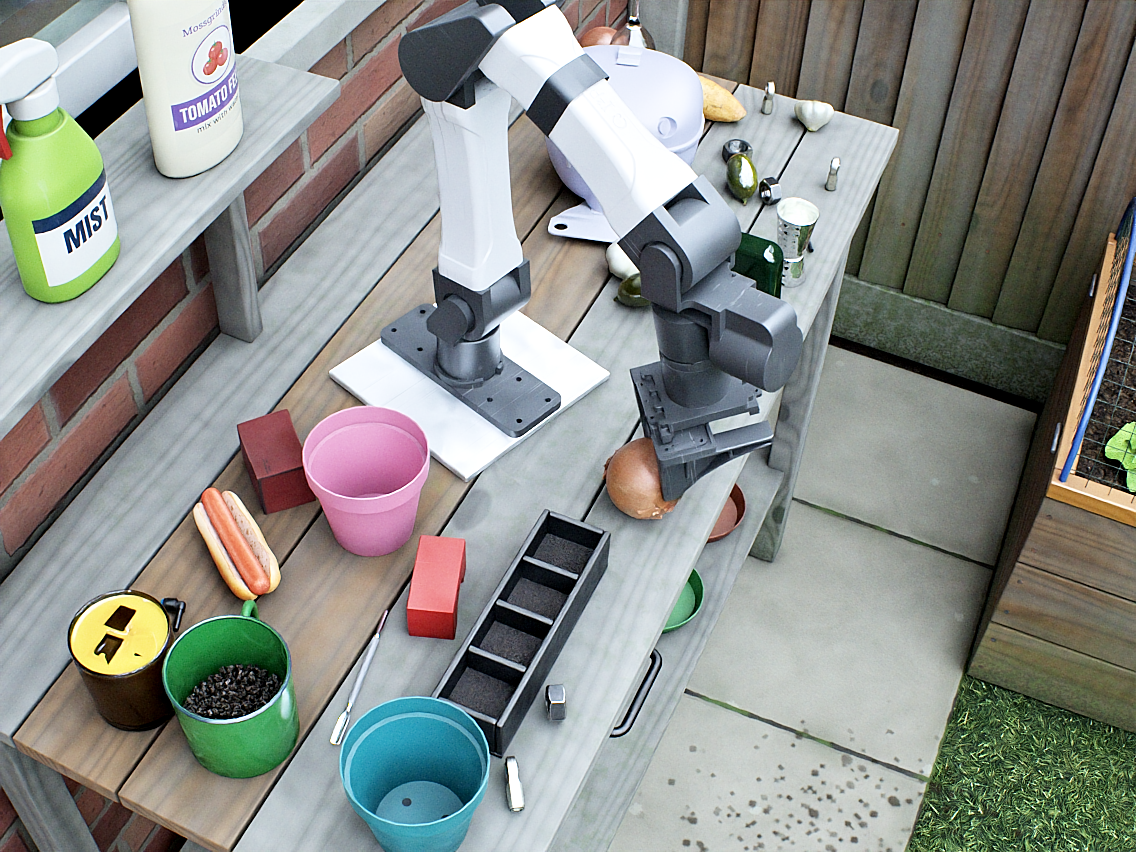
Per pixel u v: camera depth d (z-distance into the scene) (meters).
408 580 1.251
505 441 1.351
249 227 1.474
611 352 1.455
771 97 1.746
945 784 2.057
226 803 1.082
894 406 2.612
